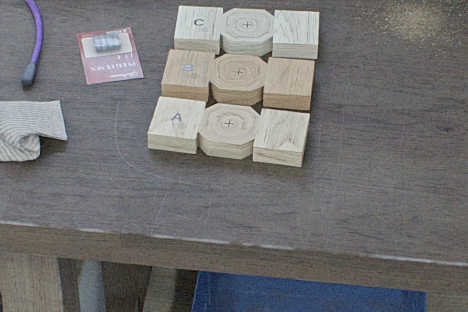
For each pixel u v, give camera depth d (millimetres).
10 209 1327
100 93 1457
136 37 1530
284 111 1405
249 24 1515
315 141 1401
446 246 1292
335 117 1429
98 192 1345
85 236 1314
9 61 1497
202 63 1464
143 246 1313
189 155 1385
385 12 1565
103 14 1561
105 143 1398
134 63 1493
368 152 1389
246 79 1444
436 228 1309
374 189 1349
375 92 1460
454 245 1293
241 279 2094
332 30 1540
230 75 1449
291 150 1361
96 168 1371
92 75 1478
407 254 1284
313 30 1507
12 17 1557
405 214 1323
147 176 1362
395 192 1346
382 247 1291
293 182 1356
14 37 1529
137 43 1522
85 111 1436
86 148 1393
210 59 1469
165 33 1535
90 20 1553
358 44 1521
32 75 1464
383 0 1583
